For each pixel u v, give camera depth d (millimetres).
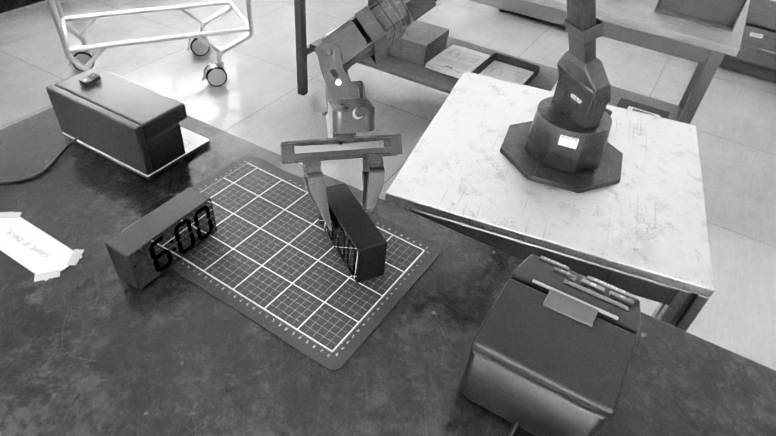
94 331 590
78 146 846
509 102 1080
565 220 812
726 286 1942
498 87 1126
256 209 759
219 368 567
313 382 563
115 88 811
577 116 864
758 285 1958
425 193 837
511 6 1979
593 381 475
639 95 2485
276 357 582
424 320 635
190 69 2900
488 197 841
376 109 2716
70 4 3467
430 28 2644
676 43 1763
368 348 600
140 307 619
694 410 569
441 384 572
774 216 2282
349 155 674
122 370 557
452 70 2487
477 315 646
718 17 1780
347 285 665
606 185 884
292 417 532
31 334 581
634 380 592
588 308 534
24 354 562
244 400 542
